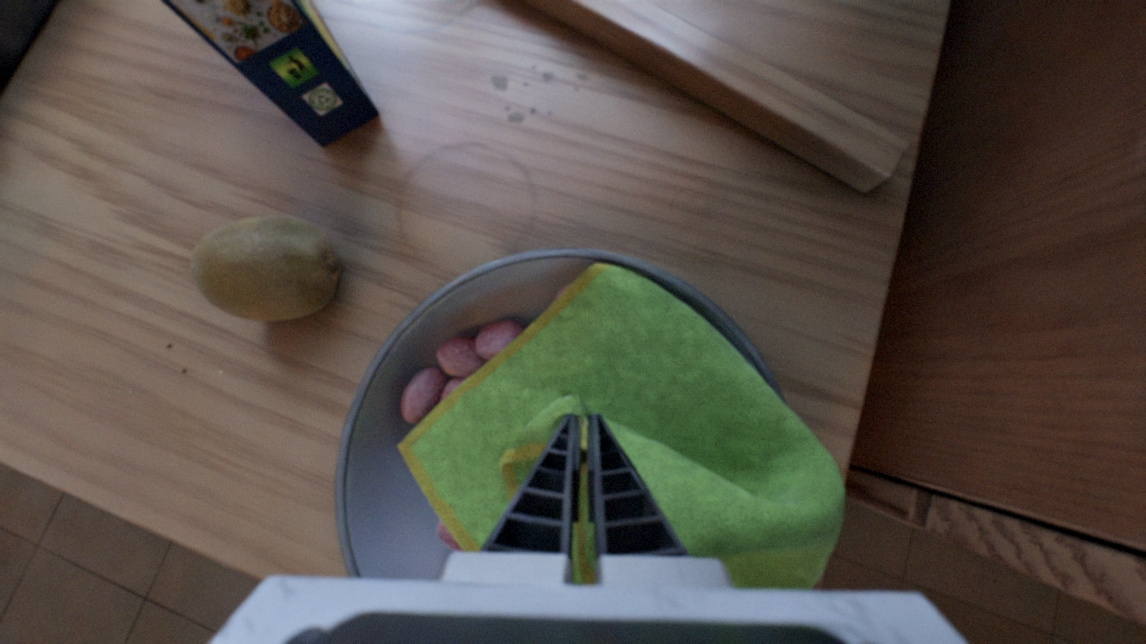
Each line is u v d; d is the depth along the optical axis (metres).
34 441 0.188
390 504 0.158
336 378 0.187
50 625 0.826
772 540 0.103
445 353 0.159
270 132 0.212
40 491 0.877
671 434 0.138
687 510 0.108
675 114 0.205
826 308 0.184
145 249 0.203
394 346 0.148
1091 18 0.176
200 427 0.186
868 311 0.183
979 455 0.163
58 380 0.193
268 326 0.193
